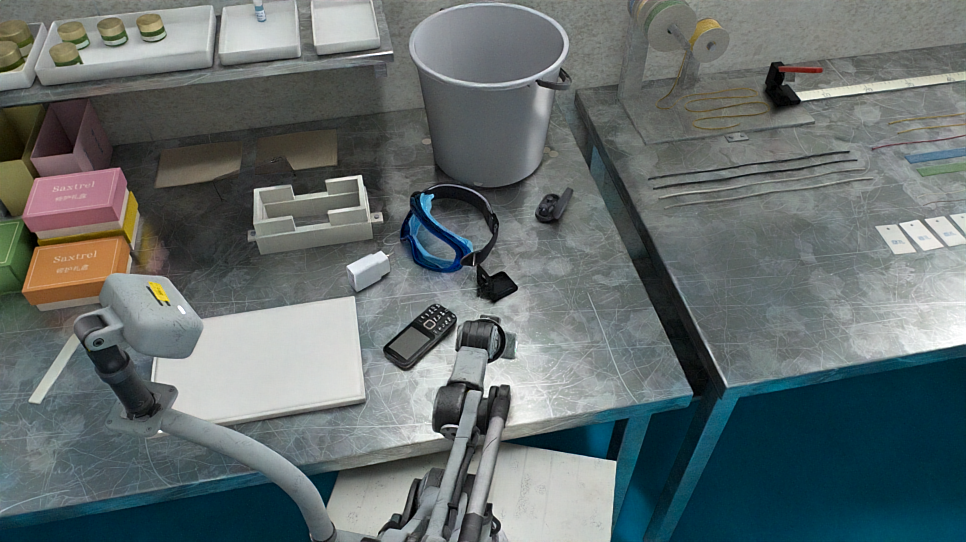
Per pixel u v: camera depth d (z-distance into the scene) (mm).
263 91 1439
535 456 1064
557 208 1259
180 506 1749
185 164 1411
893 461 1812
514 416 1026
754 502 1743
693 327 1142
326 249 1252
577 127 1662
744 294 1175
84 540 1694
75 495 951
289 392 1042
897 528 1697
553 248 1249
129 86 1165
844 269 1210
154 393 783
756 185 1355
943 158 1404
